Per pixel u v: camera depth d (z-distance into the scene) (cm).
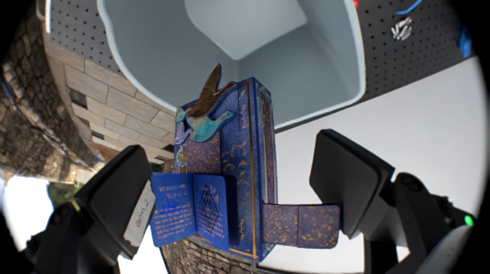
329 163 5.4
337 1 9.1
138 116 223.3
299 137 79.4
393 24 20.8
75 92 149.3
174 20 24.3
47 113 114.9
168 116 226.8
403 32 20.0
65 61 86.7
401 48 26.5
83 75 119.2
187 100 26.9
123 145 356.2
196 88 29.3
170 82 24.4
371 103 54.5
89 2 15.2
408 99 39.2
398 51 28.1
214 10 28.8
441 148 22.4
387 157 43.5
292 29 32.9
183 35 28.2
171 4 20.7
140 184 5.1
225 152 7.5
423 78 31.9
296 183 71.8
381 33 25.7
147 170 5.9
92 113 202.5
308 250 53.1
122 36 12.3
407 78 36.6
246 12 29.5
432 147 26.6
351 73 19.4
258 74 36.7
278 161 83.9
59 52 70.4
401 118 41.4
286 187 74.8
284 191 74.8
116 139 318.3
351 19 9.3
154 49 20.6
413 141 35.1
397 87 43.4
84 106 185.5
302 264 51.4
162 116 226.3
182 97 26.1
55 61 80.8
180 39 27.3
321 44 26.6
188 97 27.2
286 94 29.9
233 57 43.1
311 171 6.9
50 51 59.6
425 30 14.2
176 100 24.9
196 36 32.3
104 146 377.4
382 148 46.3
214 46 37.4
